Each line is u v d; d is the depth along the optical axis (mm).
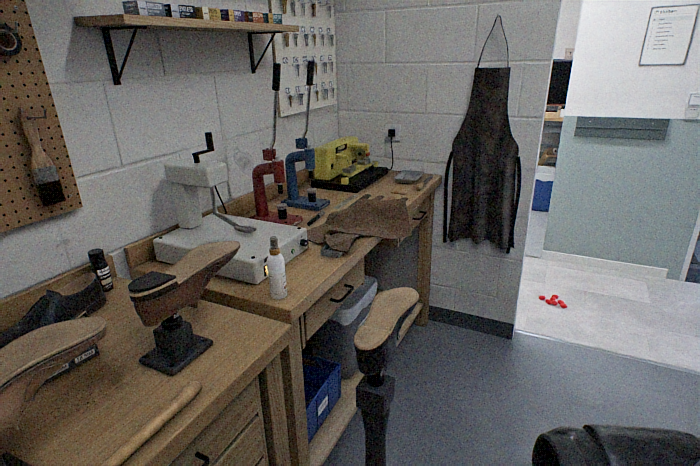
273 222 1677
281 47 1914
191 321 1111
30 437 793
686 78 2674
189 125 1547
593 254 3244
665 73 2708
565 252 3325
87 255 1287
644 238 3064
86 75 1209
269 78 1899
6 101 1036
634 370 2244
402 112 2314
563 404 2041
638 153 2907
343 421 1764
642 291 2941
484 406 2036
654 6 2625
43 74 1095
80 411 844
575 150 3058
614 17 2720
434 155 2317
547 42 1925
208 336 1051
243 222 1529
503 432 1901
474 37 2043
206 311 1151
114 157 1315
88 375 937
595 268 3249
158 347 968
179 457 847
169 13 1245
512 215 2237
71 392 892
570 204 3193
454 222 2314
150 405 852
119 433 793
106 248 1336
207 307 1169
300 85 2083
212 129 1647
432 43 2130
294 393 1297
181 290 931
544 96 2000
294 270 1352
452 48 2099
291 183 1885
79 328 762
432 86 2200
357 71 2342
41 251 1173
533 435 1884
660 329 2556
